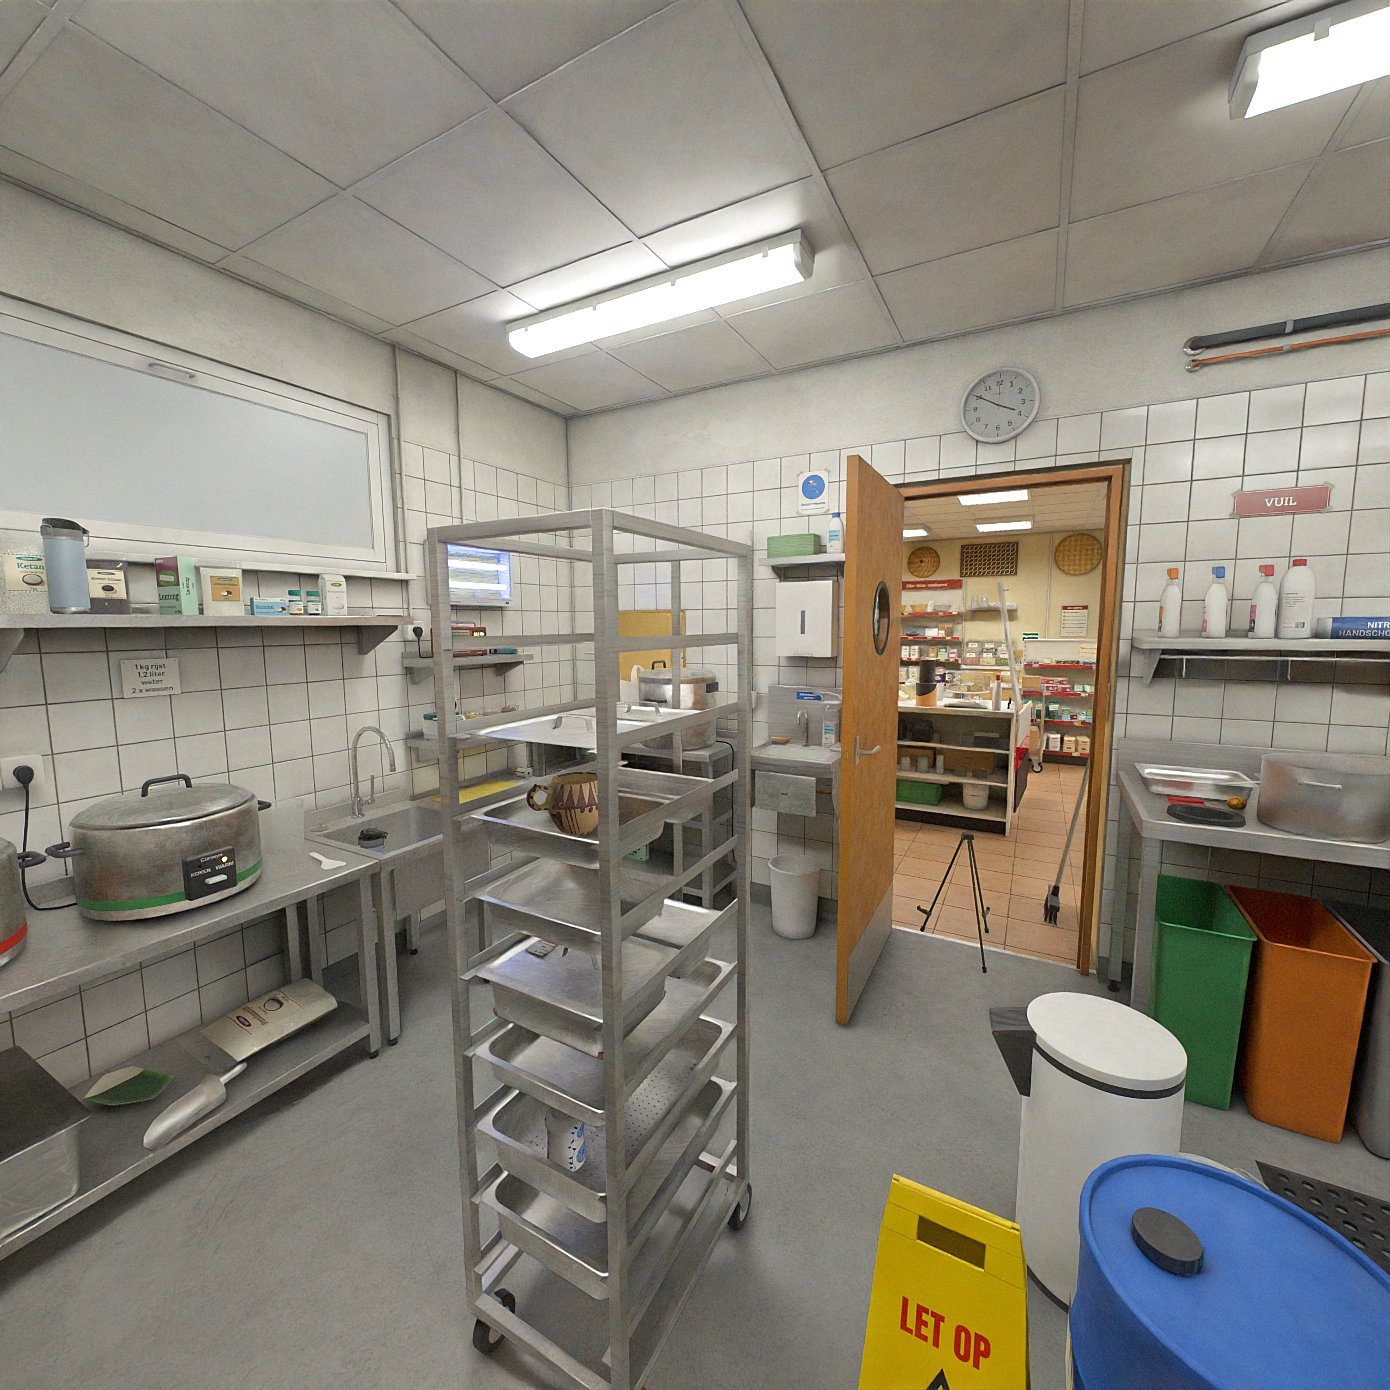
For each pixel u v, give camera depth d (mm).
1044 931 3074
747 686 1419
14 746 1778
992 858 4022
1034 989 2591
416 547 2886
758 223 1924
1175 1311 839
